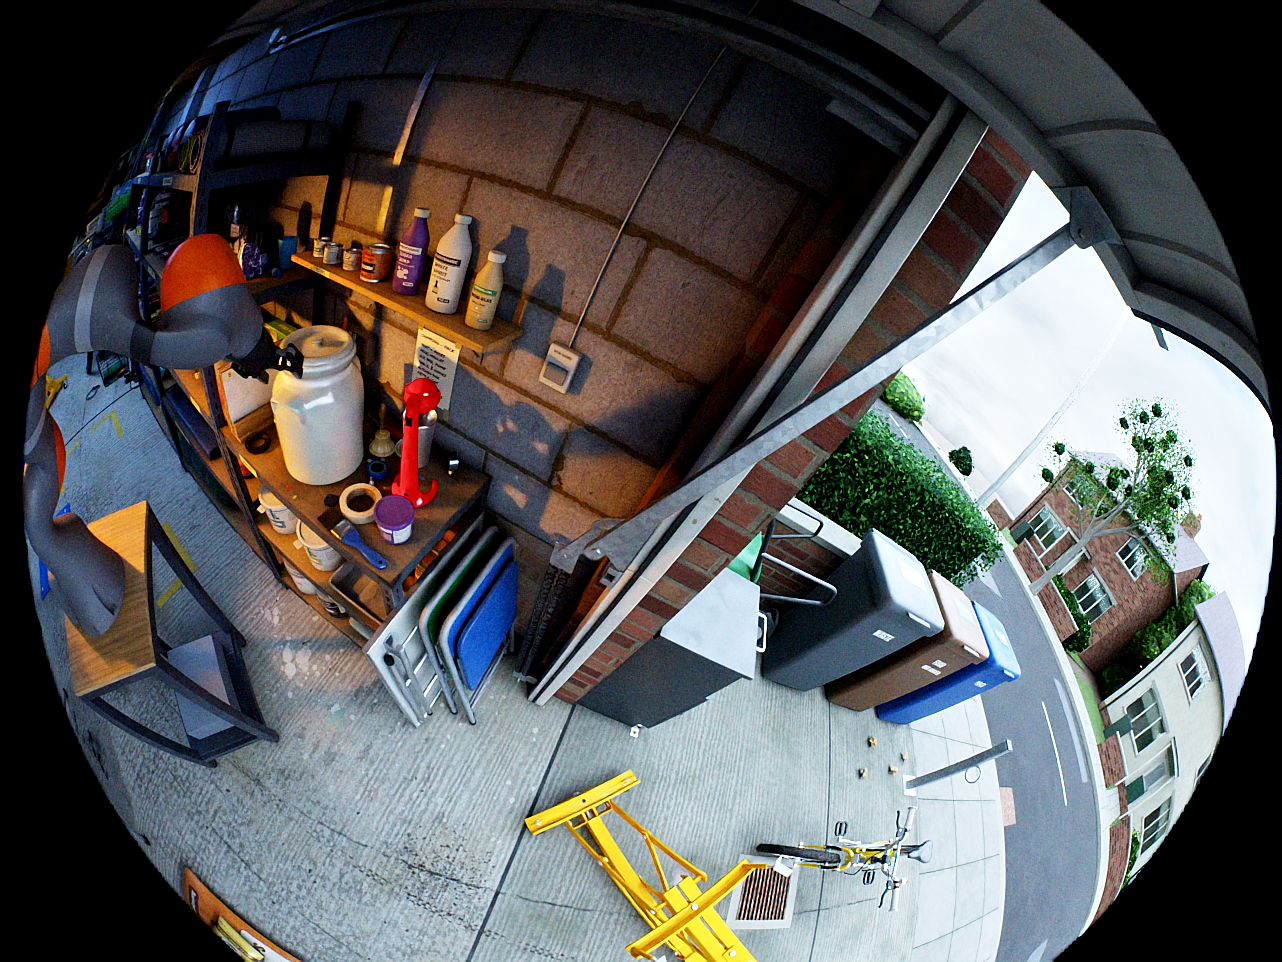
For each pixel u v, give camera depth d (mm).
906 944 759
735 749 1637
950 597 1646
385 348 901
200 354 229
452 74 445
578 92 470
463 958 502
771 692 1993
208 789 421
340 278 629
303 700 935
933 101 252
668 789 1367
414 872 706
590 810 1149
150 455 940
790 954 781
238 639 856
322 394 624
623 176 567
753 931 883
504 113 508
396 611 755
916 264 410
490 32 377
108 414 724
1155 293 147
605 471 956
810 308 440
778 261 600
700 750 1571
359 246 730
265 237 736
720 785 1459
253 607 1022
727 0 297
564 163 566
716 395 637
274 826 524
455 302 687
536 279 720
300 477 710
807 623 1904
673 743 1553
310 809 667
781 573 2213
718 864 1140
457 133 540
